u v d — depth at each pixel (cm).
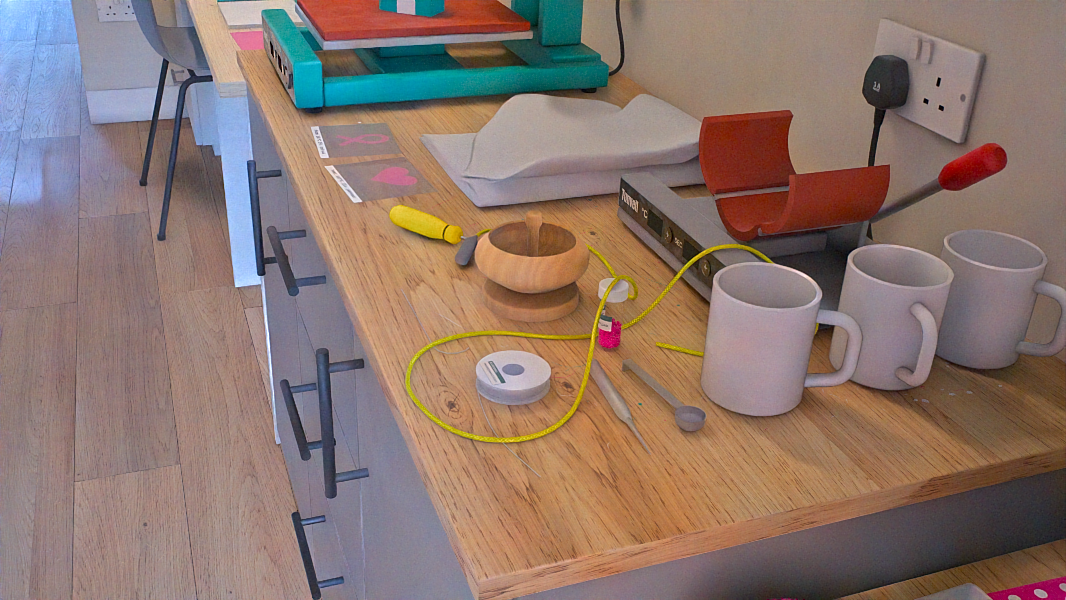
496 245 98.6
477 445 76.9
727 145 106.8
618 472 74.6
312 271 125.1
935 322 79.5
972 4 96.2
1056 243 90.8
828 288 97.3
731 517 70.7
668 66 152.6
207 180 331.6
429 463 74.7
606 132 134.8
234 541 184.2
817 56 119.0
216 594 172.7
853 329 79.0
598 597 70.4
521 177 118.0
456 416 80.1
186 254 284.2
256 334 248.1
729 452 77.3
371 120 141.2
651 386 83.1
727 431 79.7
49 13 514.9
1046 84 89.6
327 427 100.6
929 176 104.5
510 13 156.5
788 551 75.2
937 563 82.3
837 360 87.3
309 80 140.3
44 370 230.7
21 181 325.1
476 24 149.8
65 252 282.5
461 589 73.4
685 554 70.0
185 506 192.2
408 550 90.3
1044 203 91.4
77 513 189.2
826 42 117.2
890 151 109.5
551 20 157.5
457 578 74.1
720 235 98.2
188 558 180.0
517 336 91.2
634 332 92.6
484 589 64.9
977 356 88.4
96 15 359.7
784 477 74.9
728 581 74.4
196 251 286.1
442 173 124.9
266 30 161.0
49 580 174.1
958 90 98.0
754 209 104.9
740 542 71.4
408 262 103.3
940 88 100.2
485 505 70.8
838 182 93.1
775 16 125.7
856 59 112.7
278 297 167.4
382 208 114.9
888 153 109.8
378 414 95.5
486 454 75.9
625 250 107.7
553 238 99.5
